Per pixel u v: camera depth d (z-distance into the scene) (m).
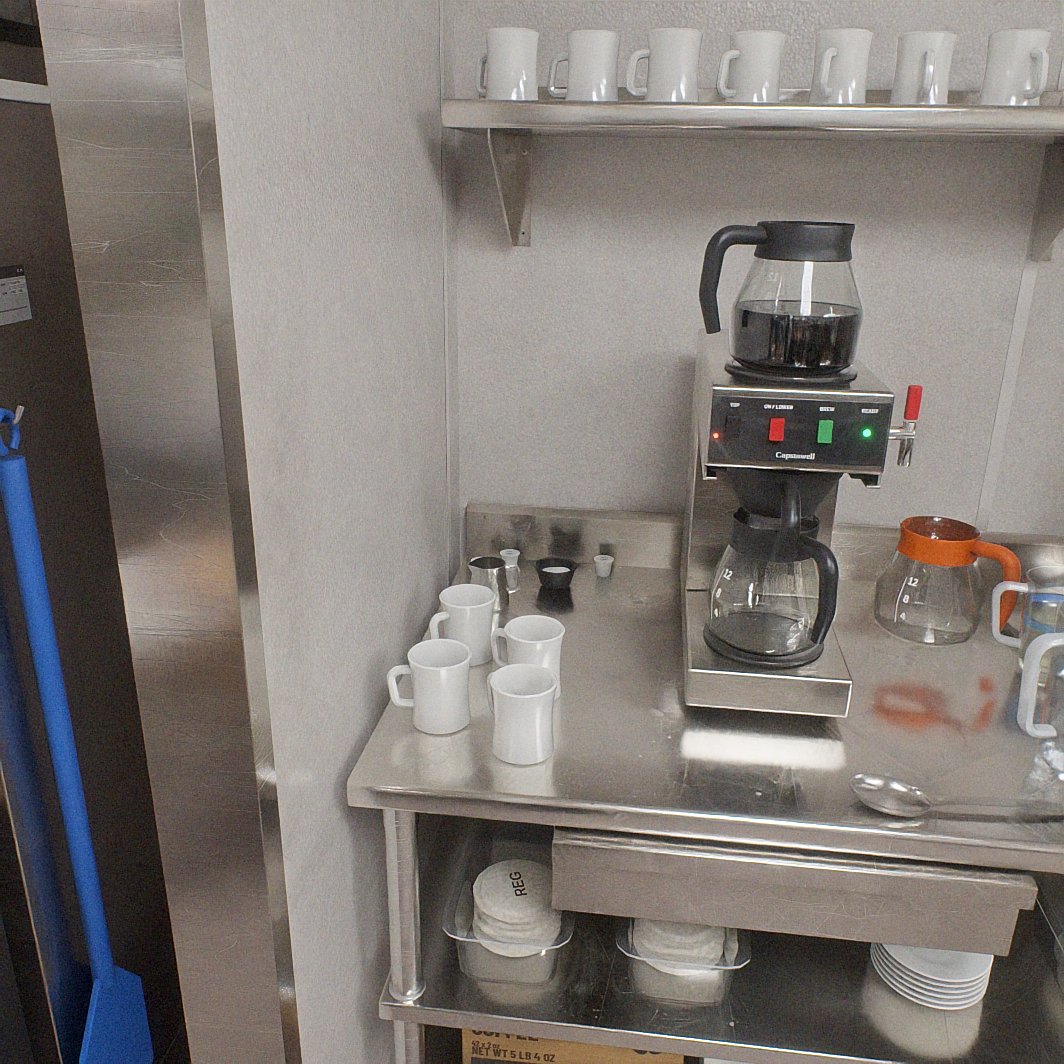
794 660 1.244
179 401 0.768
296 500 0.956
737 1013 1.244
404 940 1.223
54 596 1.159
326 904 1.132
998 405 1.608
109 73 0.688
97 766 1.275
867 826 1.053
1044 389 1.592
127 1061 1.335
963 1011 1.253
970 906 1.081
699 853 1.069
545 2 1.487
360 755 1.236
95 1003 1.246
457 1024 1.245
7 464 1.010
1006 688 1.347
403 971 1.241
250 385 0.831
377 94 1.140
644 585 1.664
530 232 1.605
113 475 0.798
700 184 1.549
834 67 1.289
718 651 1.273
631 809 1.079
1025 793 1.115
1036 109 1.210
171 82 0.685
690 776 1.135
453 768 1.141
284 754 0.965
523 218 1.598
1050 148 1.468
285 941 0.989
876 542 1.673
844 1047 1.198
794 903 1.110
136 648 0.855
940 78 1.297
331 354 1.034
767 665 1.239
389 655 1.351
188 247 0.724
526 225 1.601
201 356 0.753
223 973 0.978
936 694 1.328
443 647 1.244
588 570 1.723
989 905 1.040
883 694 1.325
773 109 1.247
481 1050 1.527
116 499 0.806
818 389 1.096
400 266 1.286
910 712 1.281
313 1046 1.115
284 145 0.873
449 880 1.468
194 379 0.760
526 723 1.130
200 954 0.973
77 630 1.211
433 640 1.243
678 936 1.288
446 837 1.563
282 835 0.973
